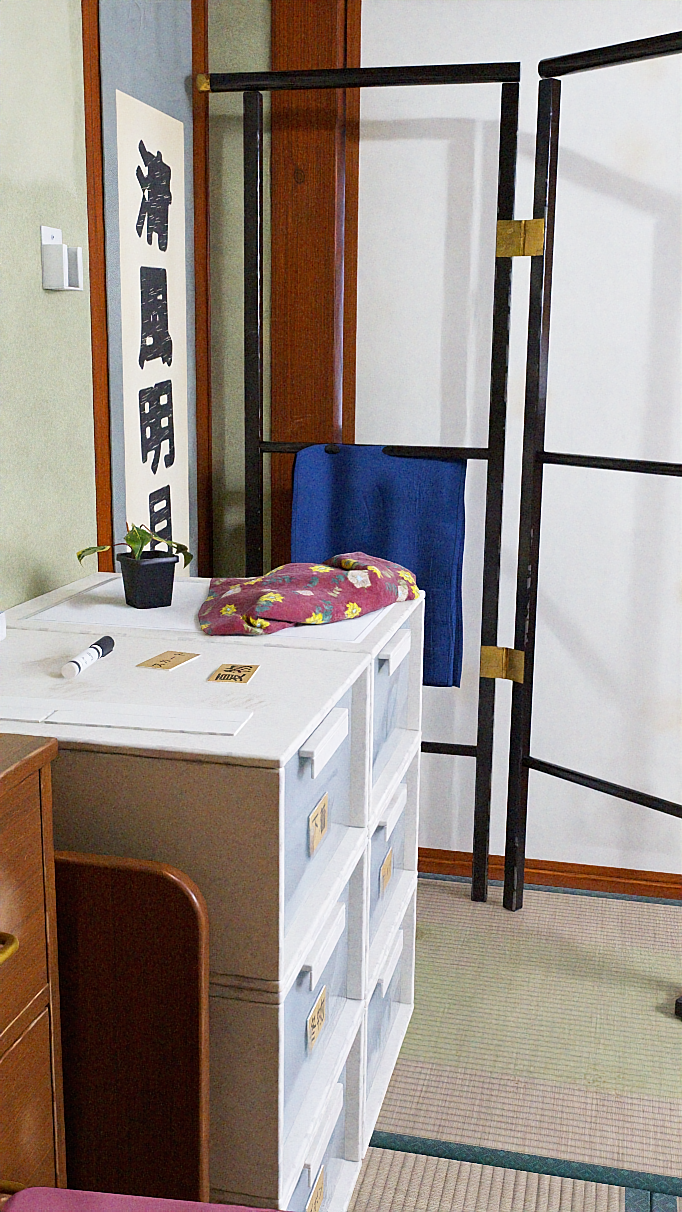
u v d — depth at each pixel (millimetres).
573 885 2437
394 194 2297
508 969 2105
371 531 2262
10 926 984
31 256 1684
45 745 1013
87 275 1859
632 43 1887
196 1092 1090
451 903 2352
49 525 1785
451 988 2040
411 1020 1941
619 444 2296
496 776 2482
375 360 2368
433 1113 1707
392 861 1920
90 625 1574
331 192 2282
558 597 2380
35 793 1013
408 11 2226
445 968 2105
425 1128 1674
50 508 1785
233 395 2412
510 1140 1650
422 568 2262
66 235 1783
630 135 2184
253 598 1594
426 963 2122
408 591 1738
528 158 2231
